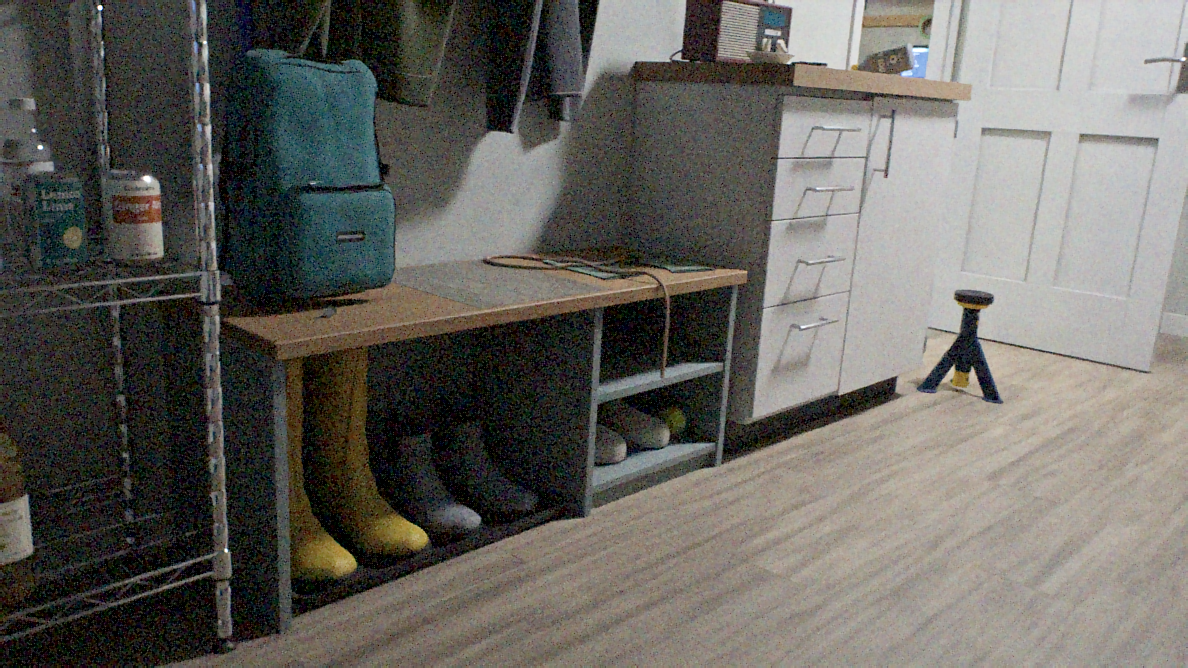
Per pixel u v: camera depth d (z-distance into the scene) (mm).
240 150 1456
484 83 1978
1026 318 3477
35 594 1507
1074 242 3343
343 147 1535
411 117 1869
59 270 1169
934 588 1683
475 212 2032
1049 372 3183
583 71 2116
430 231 1958
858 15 2918
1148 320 3209
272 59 1451
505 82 1852
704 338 2161
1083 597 1680
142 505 1645
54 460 1526
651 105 2276
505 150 2055
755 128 2080
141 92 1504
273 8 1627
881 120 2332
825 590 1655
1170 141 3091
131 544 1606
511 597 1576
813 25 2782
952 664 1452
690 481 2100
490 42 1853
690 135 2207
